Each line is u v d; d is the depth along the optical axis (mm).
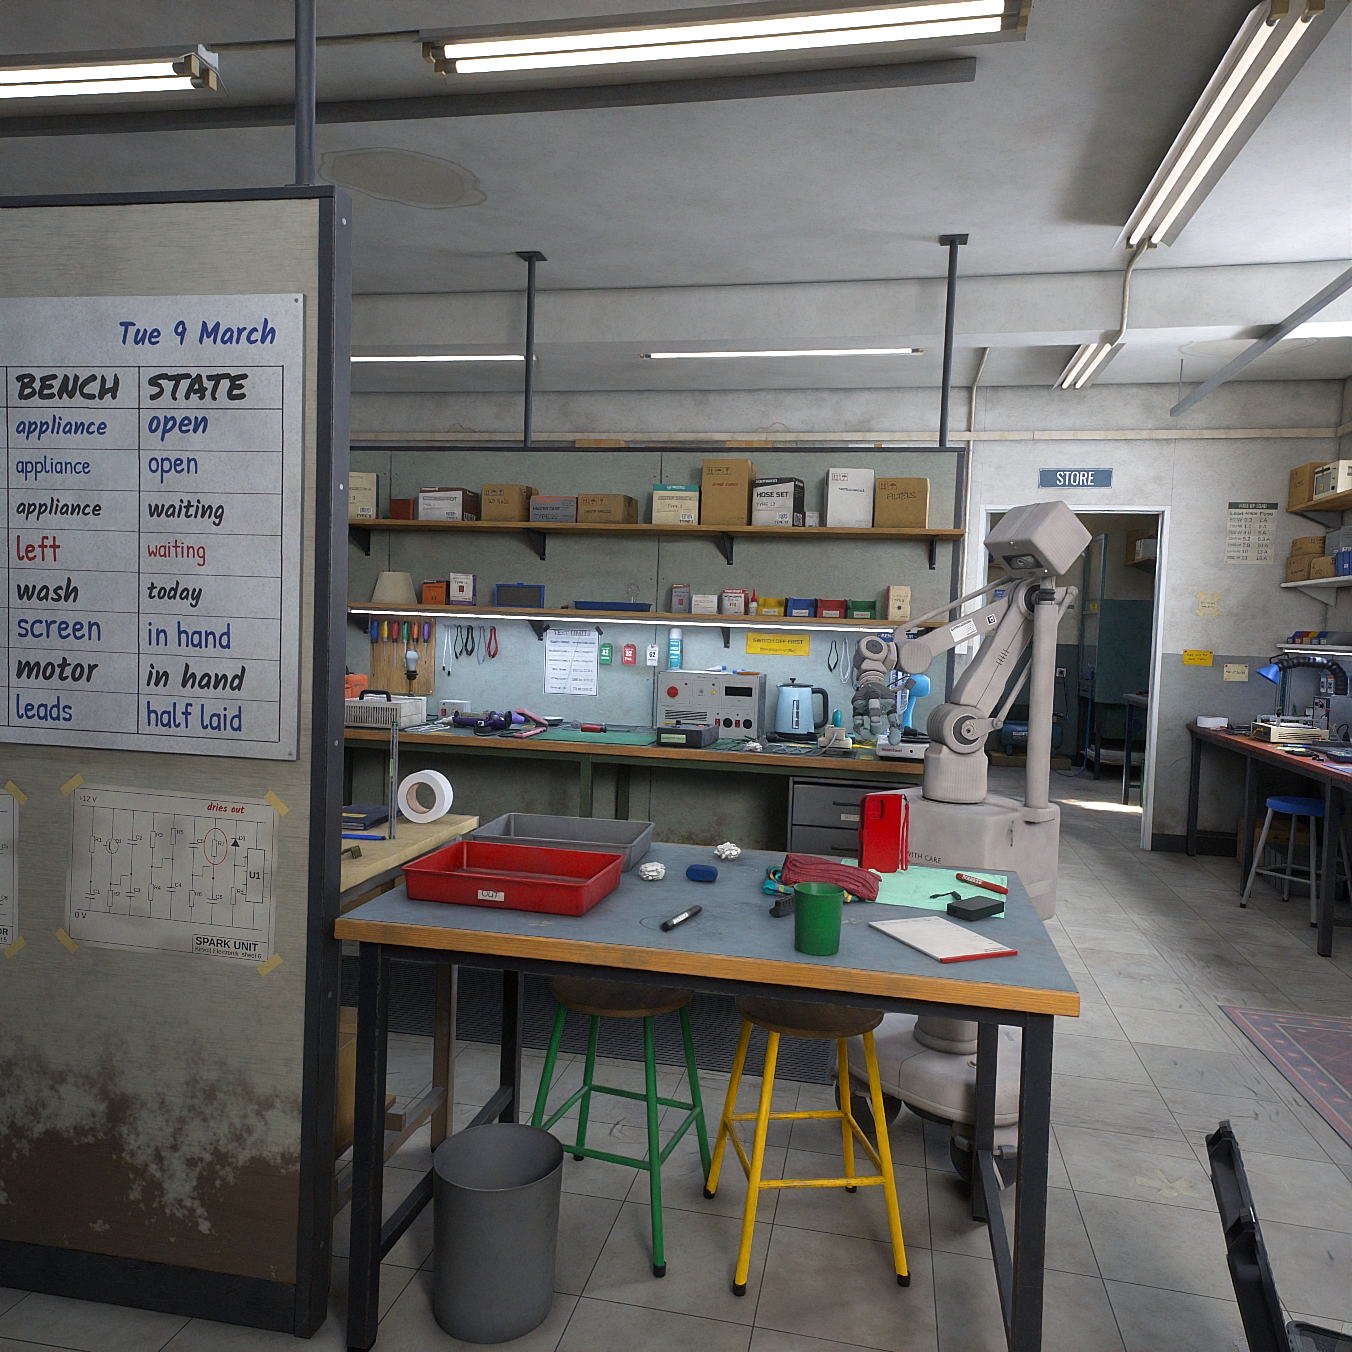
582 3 2196
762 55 2672
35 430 1897
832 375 6282
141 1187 1929
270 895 1854
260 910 1859
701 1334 1909
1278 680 5628
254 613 1825
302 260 1793
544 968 1740
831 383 6488
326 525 1801
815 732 3985
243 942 1868
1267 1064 3227
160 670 1867
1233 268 4268
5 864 1960
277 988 1859
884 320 4548
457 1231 1860
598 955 1684
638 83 2976
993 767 9975
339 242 1790
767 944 1717
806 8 2490
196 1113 1901
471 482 4444
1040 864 2511
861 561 4127
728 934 1764
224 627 1838
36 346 1889
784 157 3403
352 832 2283
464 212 3963
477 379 6733
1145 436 6240
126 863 1910
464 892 1877
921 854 2479
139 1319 1914
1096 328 4378
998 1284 1857
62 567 1898
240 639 1833
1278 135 3187
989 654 2531
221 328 1815
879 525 3887
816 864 2074
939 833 2442
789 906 1899
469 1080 2890
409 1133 2309
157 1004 1909
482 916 1819
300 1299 1869
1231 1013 3633
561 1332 1902
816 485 4151
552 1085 2875
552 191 3736
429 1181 2083
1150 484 6273
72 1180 1958
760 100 3046
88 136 3484
